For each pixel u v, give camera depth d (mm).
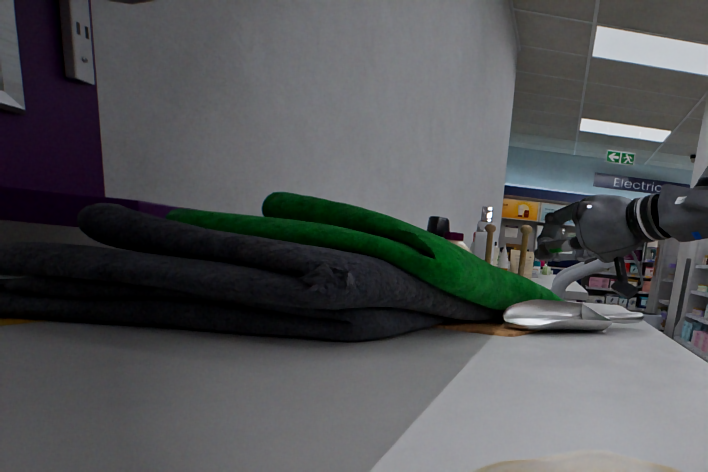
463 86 2430
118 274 226
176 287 227
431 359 236
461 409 164
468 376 210
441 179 2239
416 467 117
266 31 885
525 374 224
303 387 171
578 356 281
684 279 4849
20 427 118
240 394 157
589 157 8103
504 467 122
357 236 269
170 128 702
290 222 280
